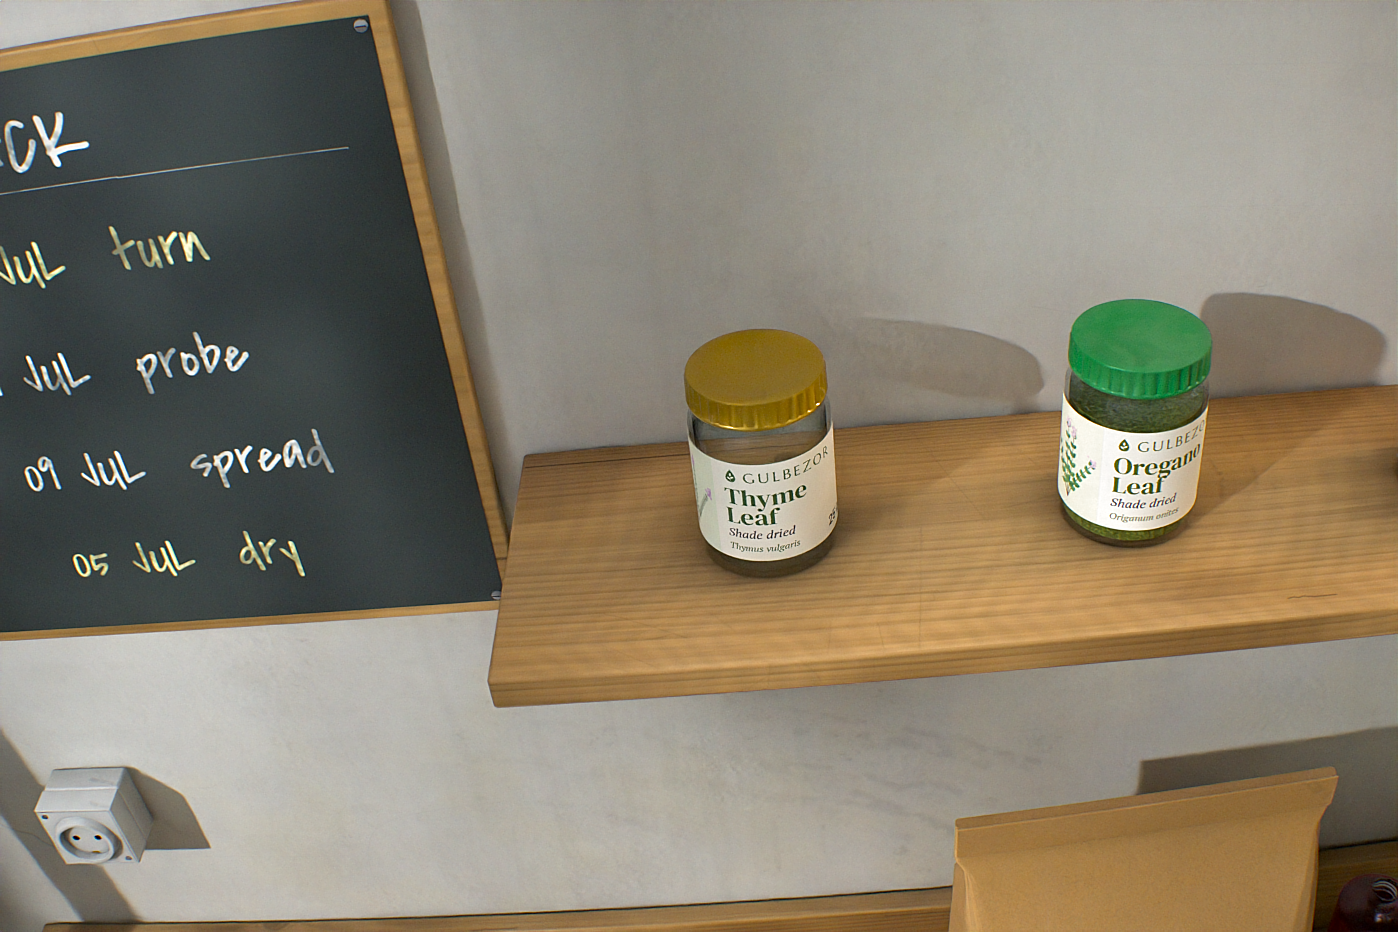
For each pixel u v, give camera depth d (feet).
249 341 2.705
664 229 2.618
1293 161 2.515
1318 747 3.471
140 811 3.563
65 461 2.881
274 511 2.957
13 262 2.596
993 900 2.987
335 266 2.607
